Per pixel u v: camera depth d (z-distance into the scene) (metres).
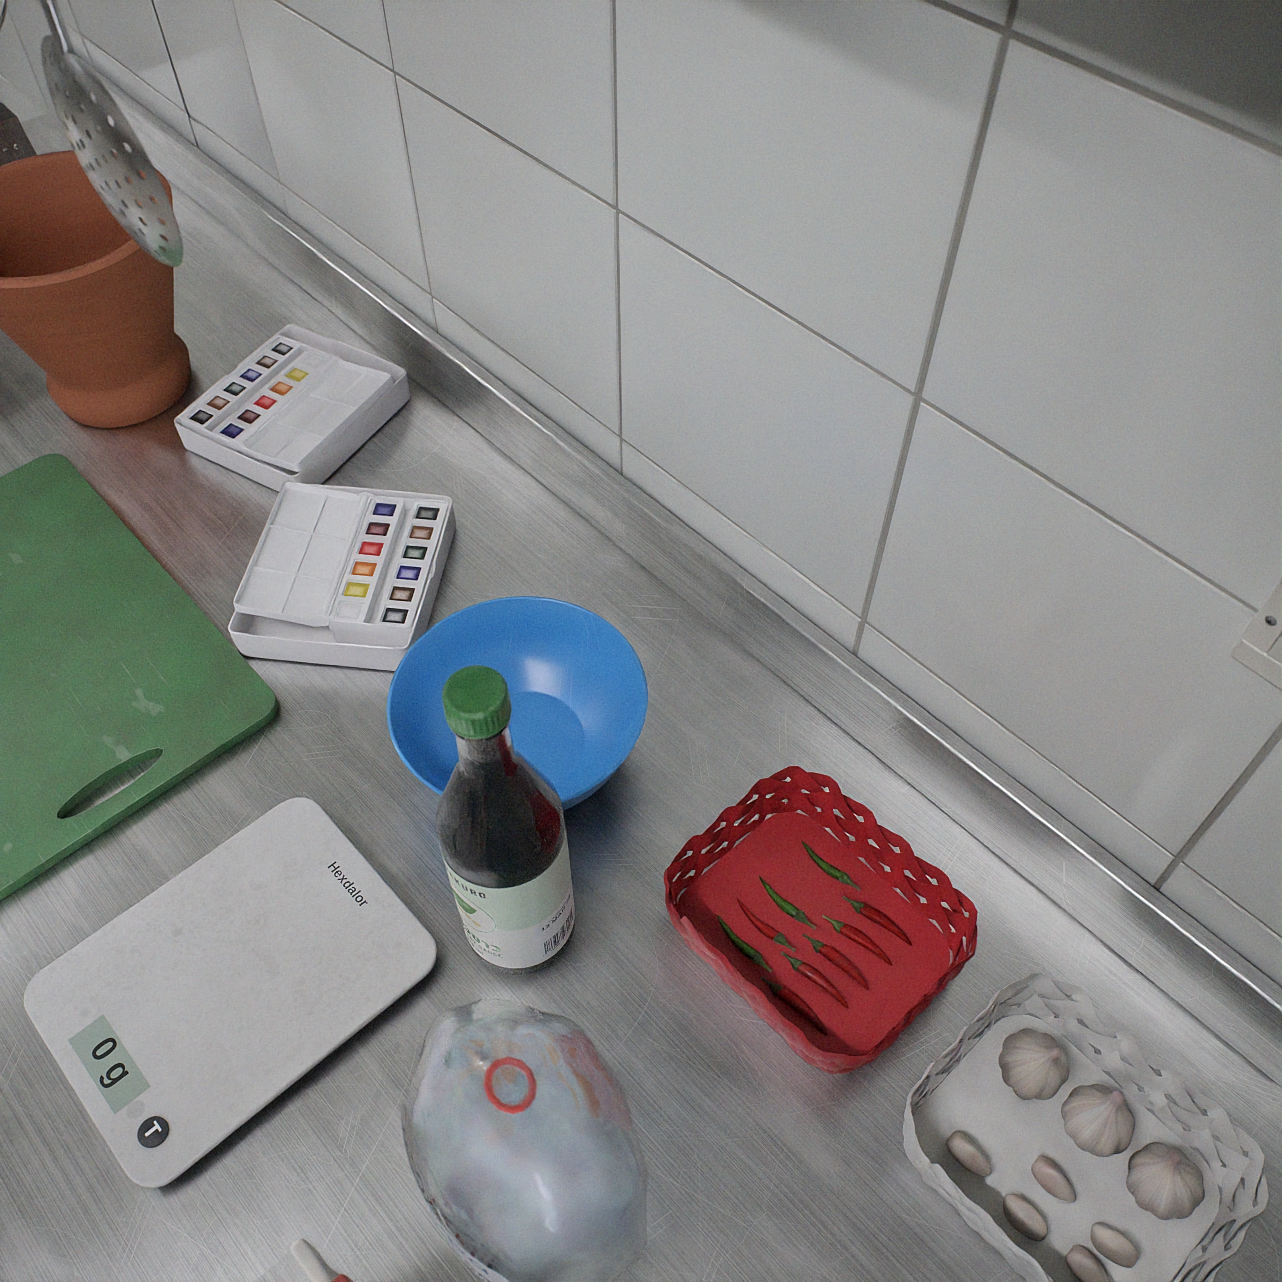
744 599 0.872
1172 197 0.471
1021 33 0.482
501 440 1.037
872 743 0.849
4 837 0.803
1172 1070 0.670
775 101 0.602
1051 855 0.758
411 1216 0.669
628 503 0.925
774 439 0.765
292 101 1.016
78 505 0.995
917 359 0.629
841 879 0.785
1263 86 0.421
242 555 0.975
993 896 0.789
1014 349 0.576
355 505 0.977
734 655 0.912
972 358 0.599
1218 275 0.475
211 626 0.915
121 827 0.820
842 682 0.834
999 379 0.594
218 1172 0.682
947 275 0.584
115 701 0.872
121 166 0.491
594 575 0.962
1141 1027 0.735
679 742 0.864
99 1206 0.671
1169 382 0.520
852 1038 0.727
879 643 0.805
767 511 0.818
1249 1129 0.697
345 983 0.734
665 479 0.898
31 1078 0.715
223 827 0.821
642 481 0.926
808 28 0.561
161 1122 0.680
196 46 1.103
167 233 0.512
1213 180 0.455
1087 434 0.571
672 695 0.889
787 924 0.773
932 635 0.755
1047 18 0.468
